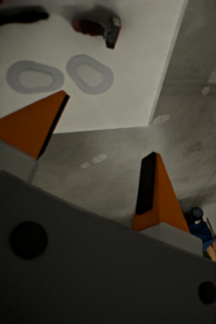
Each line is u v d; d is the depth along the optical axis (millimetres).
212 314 61
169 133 1986
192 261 65
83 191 2201
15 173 58
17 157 61
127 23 327
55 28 295
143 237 57
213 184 3077
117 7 304
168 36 365
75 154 1787
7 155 59
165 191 106
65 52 326
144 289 50
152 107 472
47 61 326
